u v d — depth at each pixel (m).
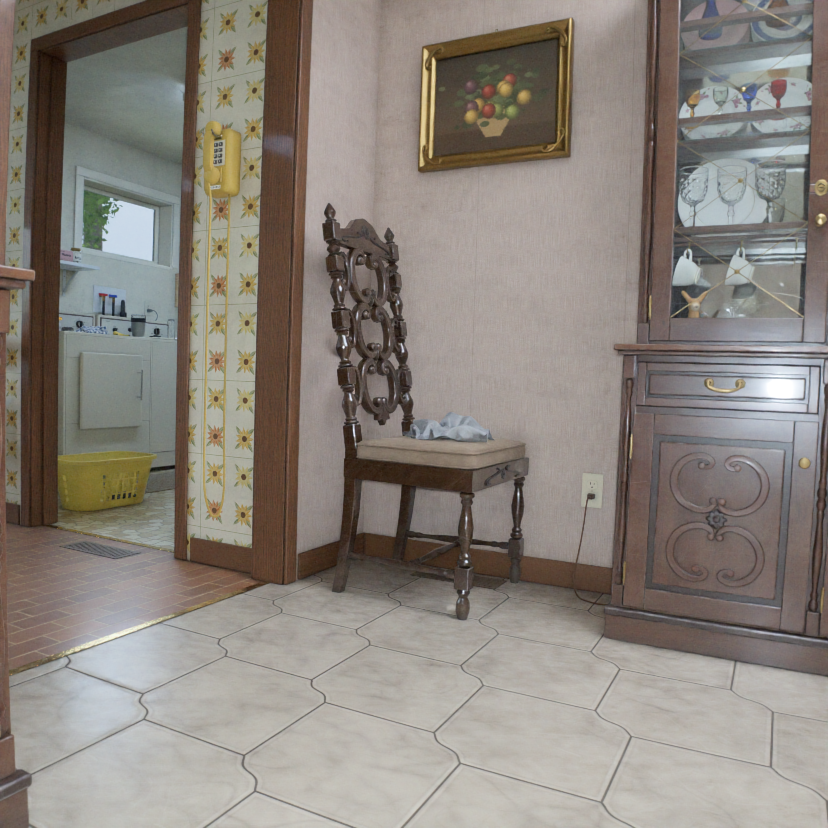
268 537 2.355
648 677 1.674
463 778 1.217
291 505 2.339
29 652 1.677
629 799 1.161
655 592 1.874
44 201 2.987
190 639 1.820
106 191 5.444
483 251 2.522
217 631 1.887
